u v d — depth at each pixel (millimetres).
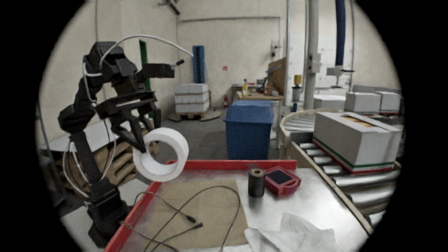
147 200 531
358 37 5537
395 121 1455
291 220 440
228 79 6372
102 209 493
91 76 310
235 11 5626
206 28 5861
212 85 6475
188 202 548
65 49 1635
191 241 403
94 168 507
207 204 537
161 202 547
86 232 508
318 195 551
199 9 5666
